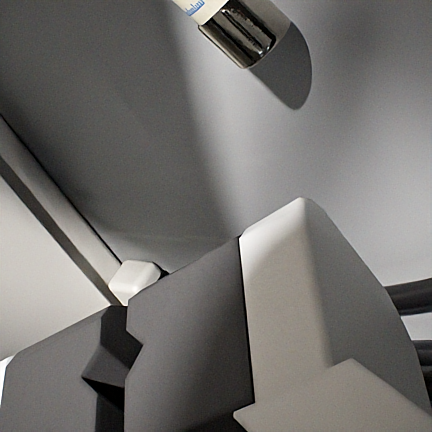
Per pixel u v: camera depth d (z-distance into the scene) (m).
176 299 0.063
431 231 0.159
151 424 0.056
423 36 0.125
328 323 0.054
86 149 0.203
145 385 0.059
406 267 0.172
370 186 0.159
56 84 0.188
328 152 0.158
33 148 0.216
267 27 0.130
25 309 0.214
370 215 0.165
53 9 0.168
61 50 0.177
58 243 0.220
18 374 0.068
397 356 0.064
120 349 0.067
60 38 0.174
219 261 0.063
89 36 0.169
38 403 0.064
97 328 0.066
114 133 0.191
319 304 0.054
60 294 0.221
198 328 0.059
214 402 0.054
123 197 0.211
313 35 0.137
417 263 0.169
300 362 0.052
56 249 0.219
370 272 0.070
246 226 0.192
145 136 0.185
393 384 0.060
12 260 0.210
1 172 0.211
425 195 0.152
